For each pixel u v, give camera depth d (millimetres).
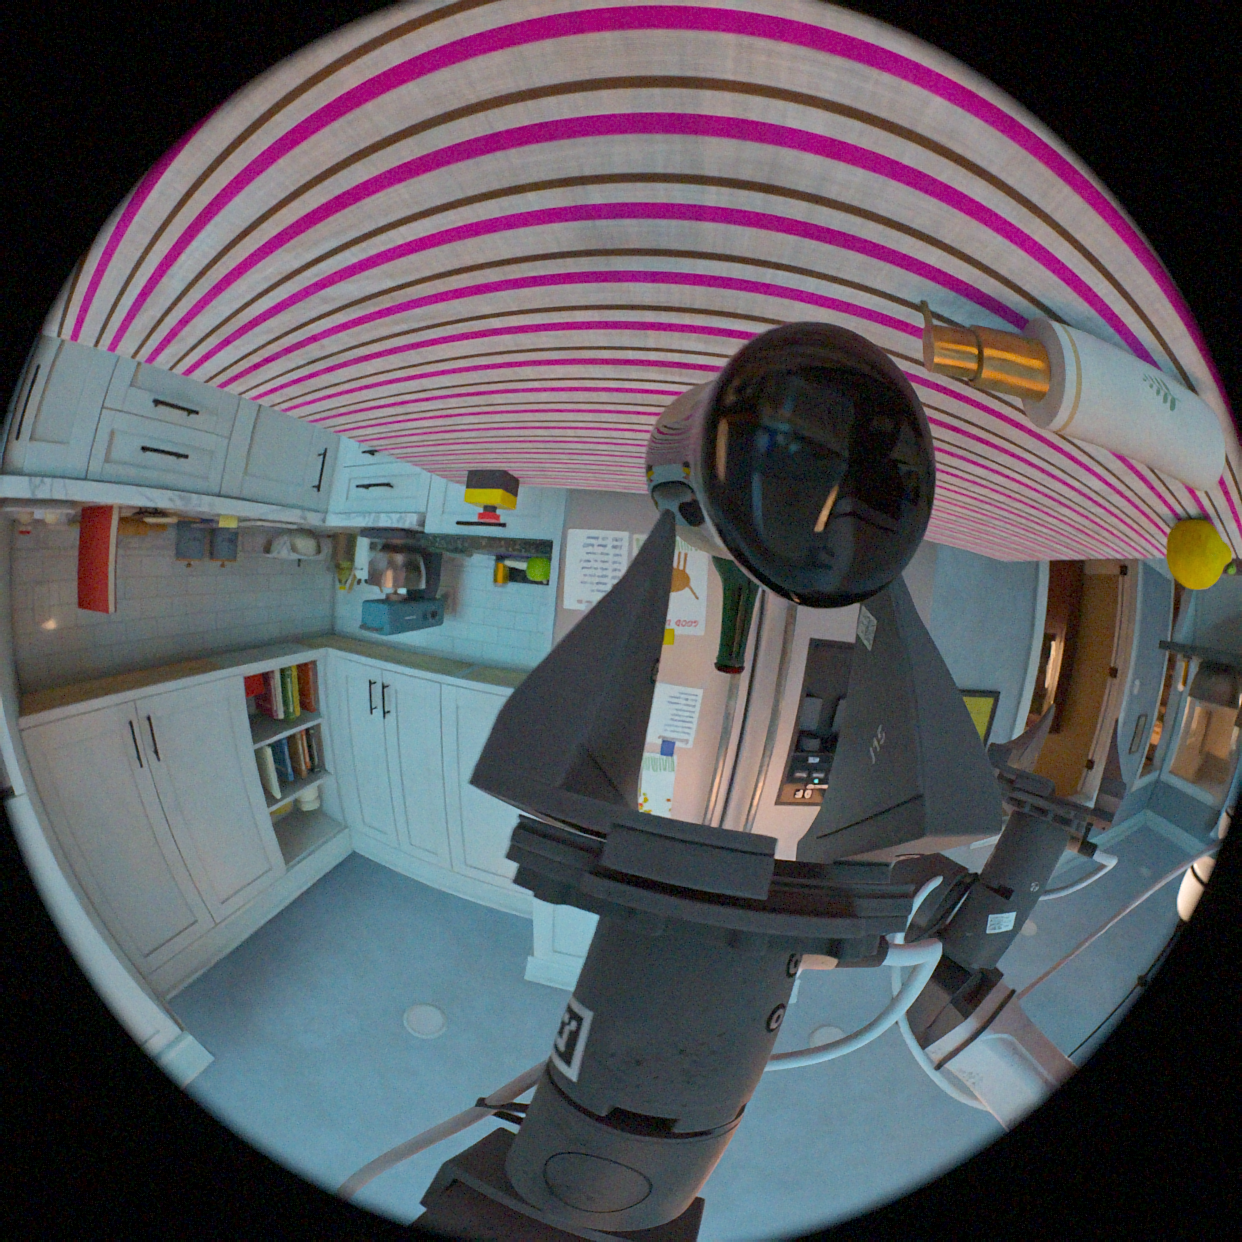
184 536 758
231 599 1116
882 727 75
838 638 788
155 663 726
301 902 1210
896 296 113
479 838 1408
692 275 141
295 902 1189
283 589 1424
